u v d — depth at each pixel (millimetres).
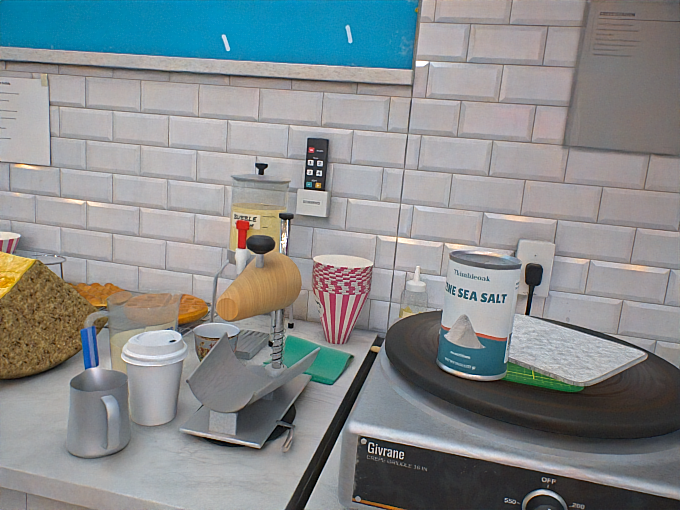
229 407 786
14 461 712
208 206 1374
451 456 590
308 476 764
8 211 1511
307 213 1282
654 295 1172
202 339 994
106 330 1191
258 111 1309
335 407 926
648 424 589
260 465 744
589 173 1162
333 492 699
